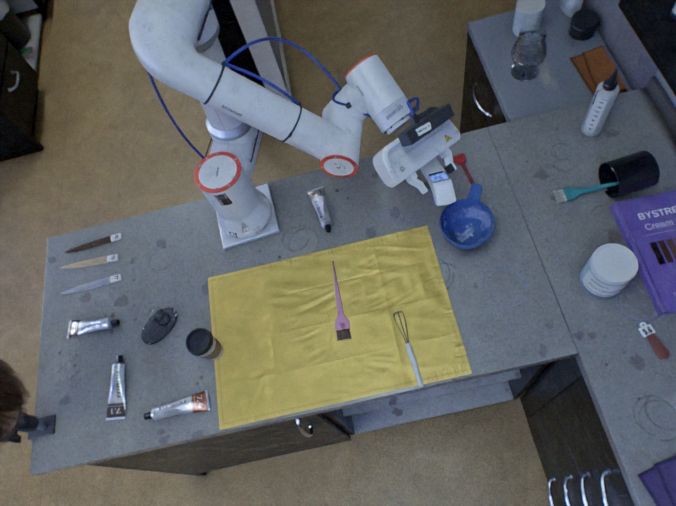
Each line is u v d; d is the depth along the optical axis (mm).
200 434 1207
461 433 1953
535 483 1845
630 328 1154
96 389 1296
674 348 1122
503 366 1163
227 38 2396
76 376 1320
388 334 1235
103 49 3207
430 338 1215
